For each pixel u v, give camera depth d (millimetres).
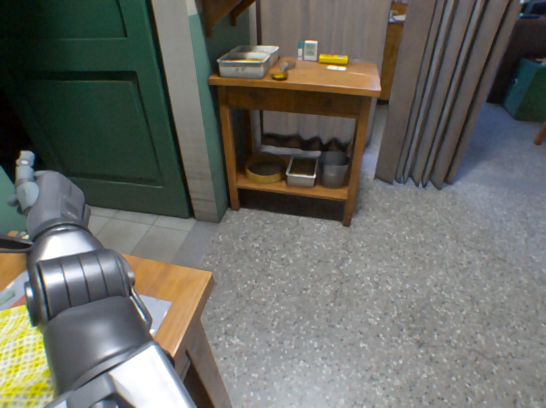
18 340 379
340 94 1353
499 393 1087
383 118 3053
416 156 2076
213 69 1446
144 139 1562
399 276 1534
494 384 1111
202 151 1538
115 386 143
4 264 508
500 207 1963
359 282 1510
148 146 1593
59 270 230
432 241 1723
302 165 1834
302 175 1754
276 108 1460
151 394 171
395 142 1937
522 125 3039
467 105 1693
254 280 1522
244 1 1475
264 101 1449
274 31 1970
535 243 1701
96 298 239
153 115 1457
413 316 1355
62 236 279
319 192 1745
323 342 1269
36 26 1276
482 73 1642
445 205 1978
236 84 1388
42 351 376
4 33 1322
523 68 3073
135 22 1189
